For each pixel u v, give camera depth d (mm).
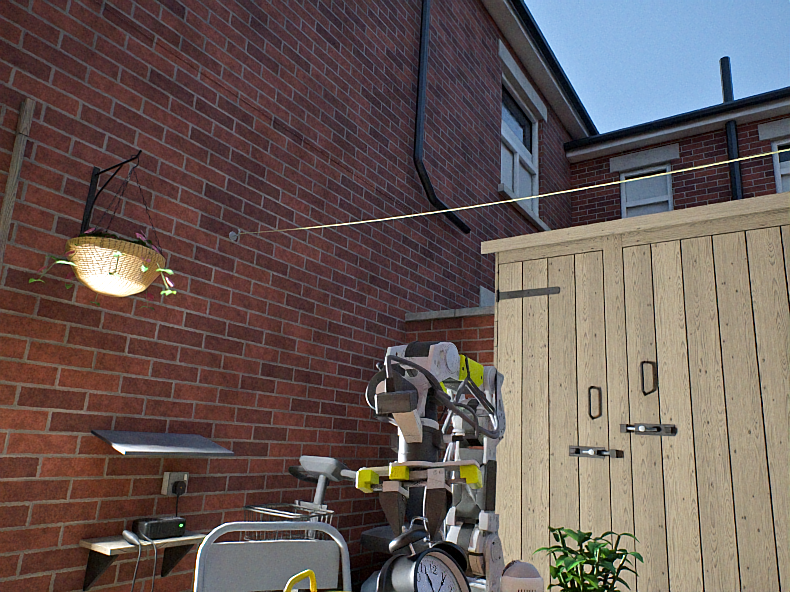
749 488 1926
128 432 2071
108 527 1997
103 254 1694
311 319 2972
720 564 1923
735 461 1967
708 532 1964
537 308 2525
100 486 1986
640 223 2268
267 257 2749
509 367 2537
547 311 2495
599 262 2411
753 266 2073
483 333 3391
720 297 2112
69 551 1883
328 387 3037
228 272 2542
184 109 2422
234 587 1402
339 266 3207
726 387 2034
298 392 2844
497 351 2596
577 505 2234
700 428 2051
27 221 1865
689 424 2074
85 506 1938
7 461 1756
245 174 2678
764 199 2031
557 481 2300
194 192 2427
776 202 2007
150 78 2297
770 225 2074
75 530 1904
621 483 2160
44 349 1873
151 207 2249
